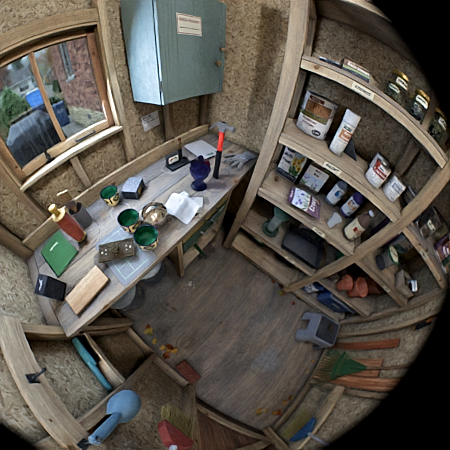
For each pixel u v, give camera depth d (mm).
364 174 375
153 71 454
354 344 444
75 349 401
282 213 850
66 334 375
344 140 388
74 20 222
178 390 619
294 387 546
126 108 701
